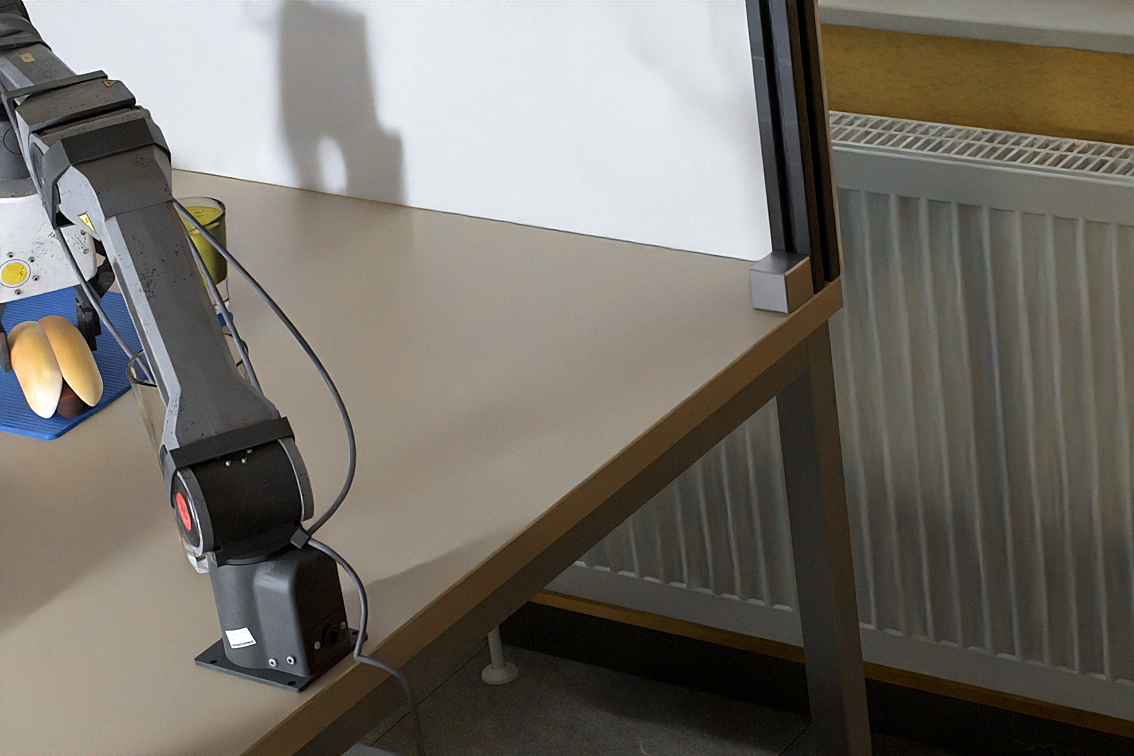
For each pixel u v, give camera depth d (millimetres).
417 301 2677
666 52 2618
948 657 3283
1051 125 3054
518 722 3635
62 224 2249
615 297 2633
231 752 2069
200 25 2921
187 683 2156
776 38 2496
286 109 2904
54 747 2103
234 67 2919
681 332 2555
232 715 2111
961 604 3242
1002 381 3089
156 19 2951
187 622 2232
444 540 2292
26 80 2312
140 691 2154
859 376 3189
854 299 3151
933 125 3085
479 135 2779
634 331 2568
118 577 2305
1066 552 3143
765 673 3573
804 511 2687
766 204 2627
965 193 3016
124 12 2972
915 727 3482
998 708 3403
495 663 3720
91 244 2565
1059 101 3037
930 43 3090
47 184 2209
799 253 2577
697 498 3389
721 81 2598
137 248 2153
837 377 3209
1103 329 3002
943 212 3046
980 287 3060
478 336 2598
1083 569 3140
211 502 2093
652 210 2702
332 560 2134
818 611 2728
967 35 3027
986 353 3091
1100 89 3006
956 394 3133
